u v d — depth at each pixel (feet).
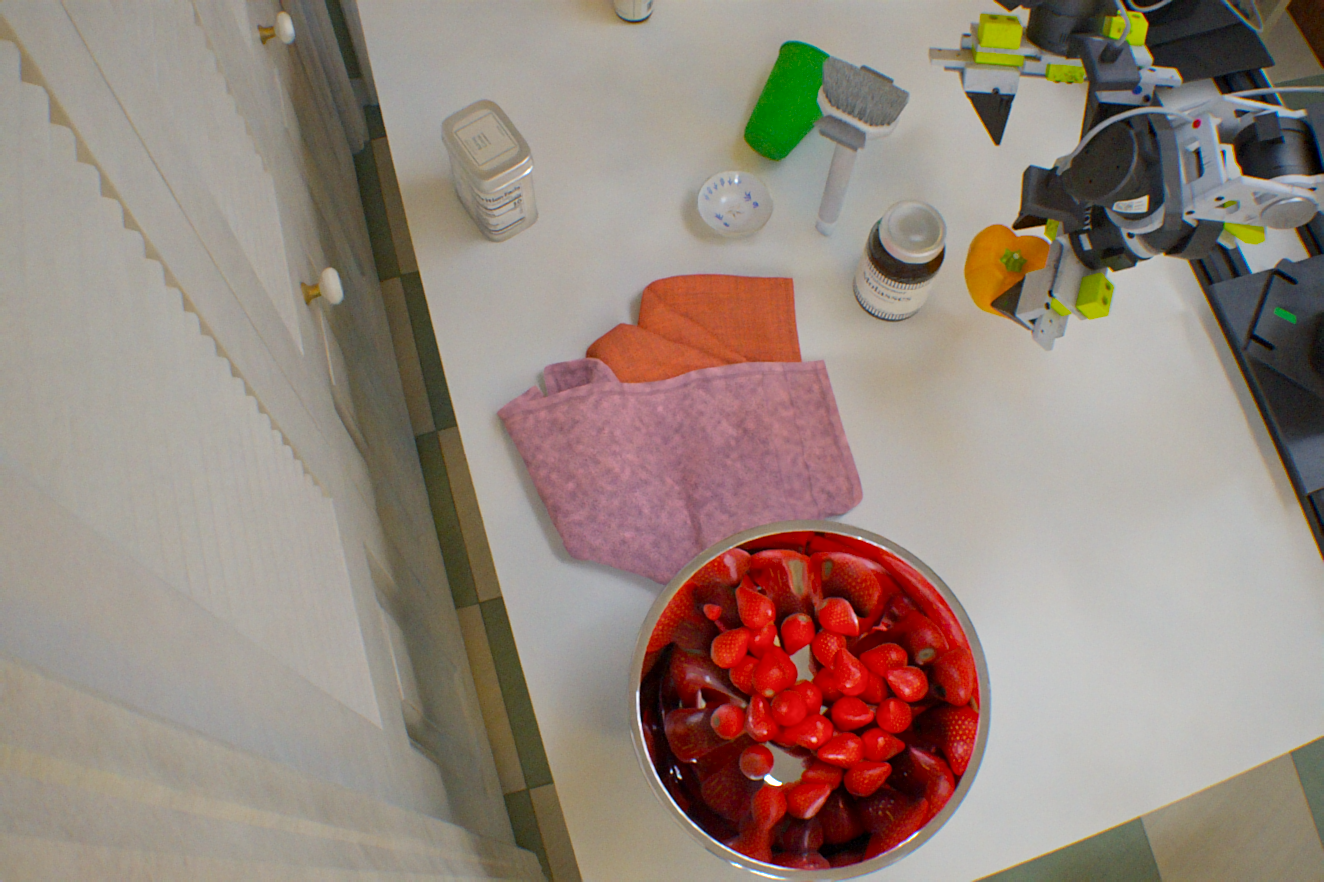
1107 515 3.563
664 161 3.980
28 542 1.100
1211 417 3.681
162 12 2.383
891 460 3.619
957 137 4.035
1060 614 3.454
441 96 4.068
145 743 1.066
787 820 3.179
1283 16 7.874
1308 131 2.599
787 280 3.770
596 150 3.993
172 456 1.797
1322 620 3.445
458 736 4.709
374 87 7.264
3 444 1.166
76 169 1.631
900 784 3.166
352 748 2.471
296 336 3.299
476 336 3.747
